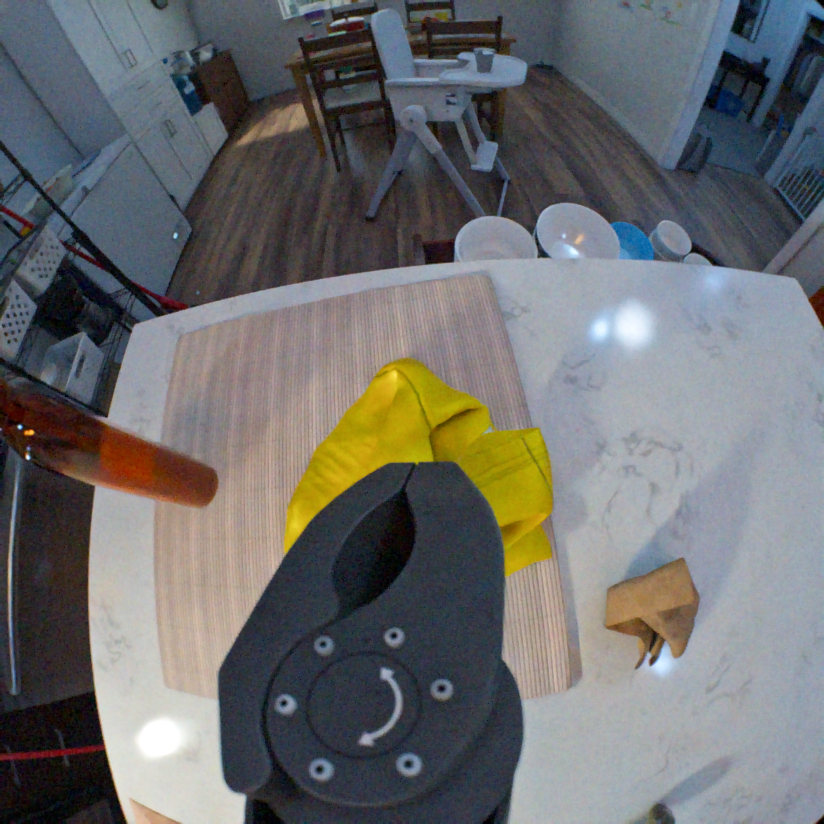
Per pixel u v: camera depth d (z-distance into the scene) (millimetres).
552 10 1991
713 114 2287
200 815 155
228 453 285
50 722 513
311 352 312
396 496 120
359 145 2054
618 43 1521
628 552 225
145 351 350
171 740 190
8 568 536
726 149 1929
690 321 289
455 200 1692
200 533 261
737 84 2052
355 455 256
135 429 312
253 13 1925
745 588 192
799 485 211
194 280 1707
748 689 154
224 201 1998
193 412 305
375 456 243
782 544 196
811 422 229
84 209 1006
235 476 277
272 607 76
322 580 83
